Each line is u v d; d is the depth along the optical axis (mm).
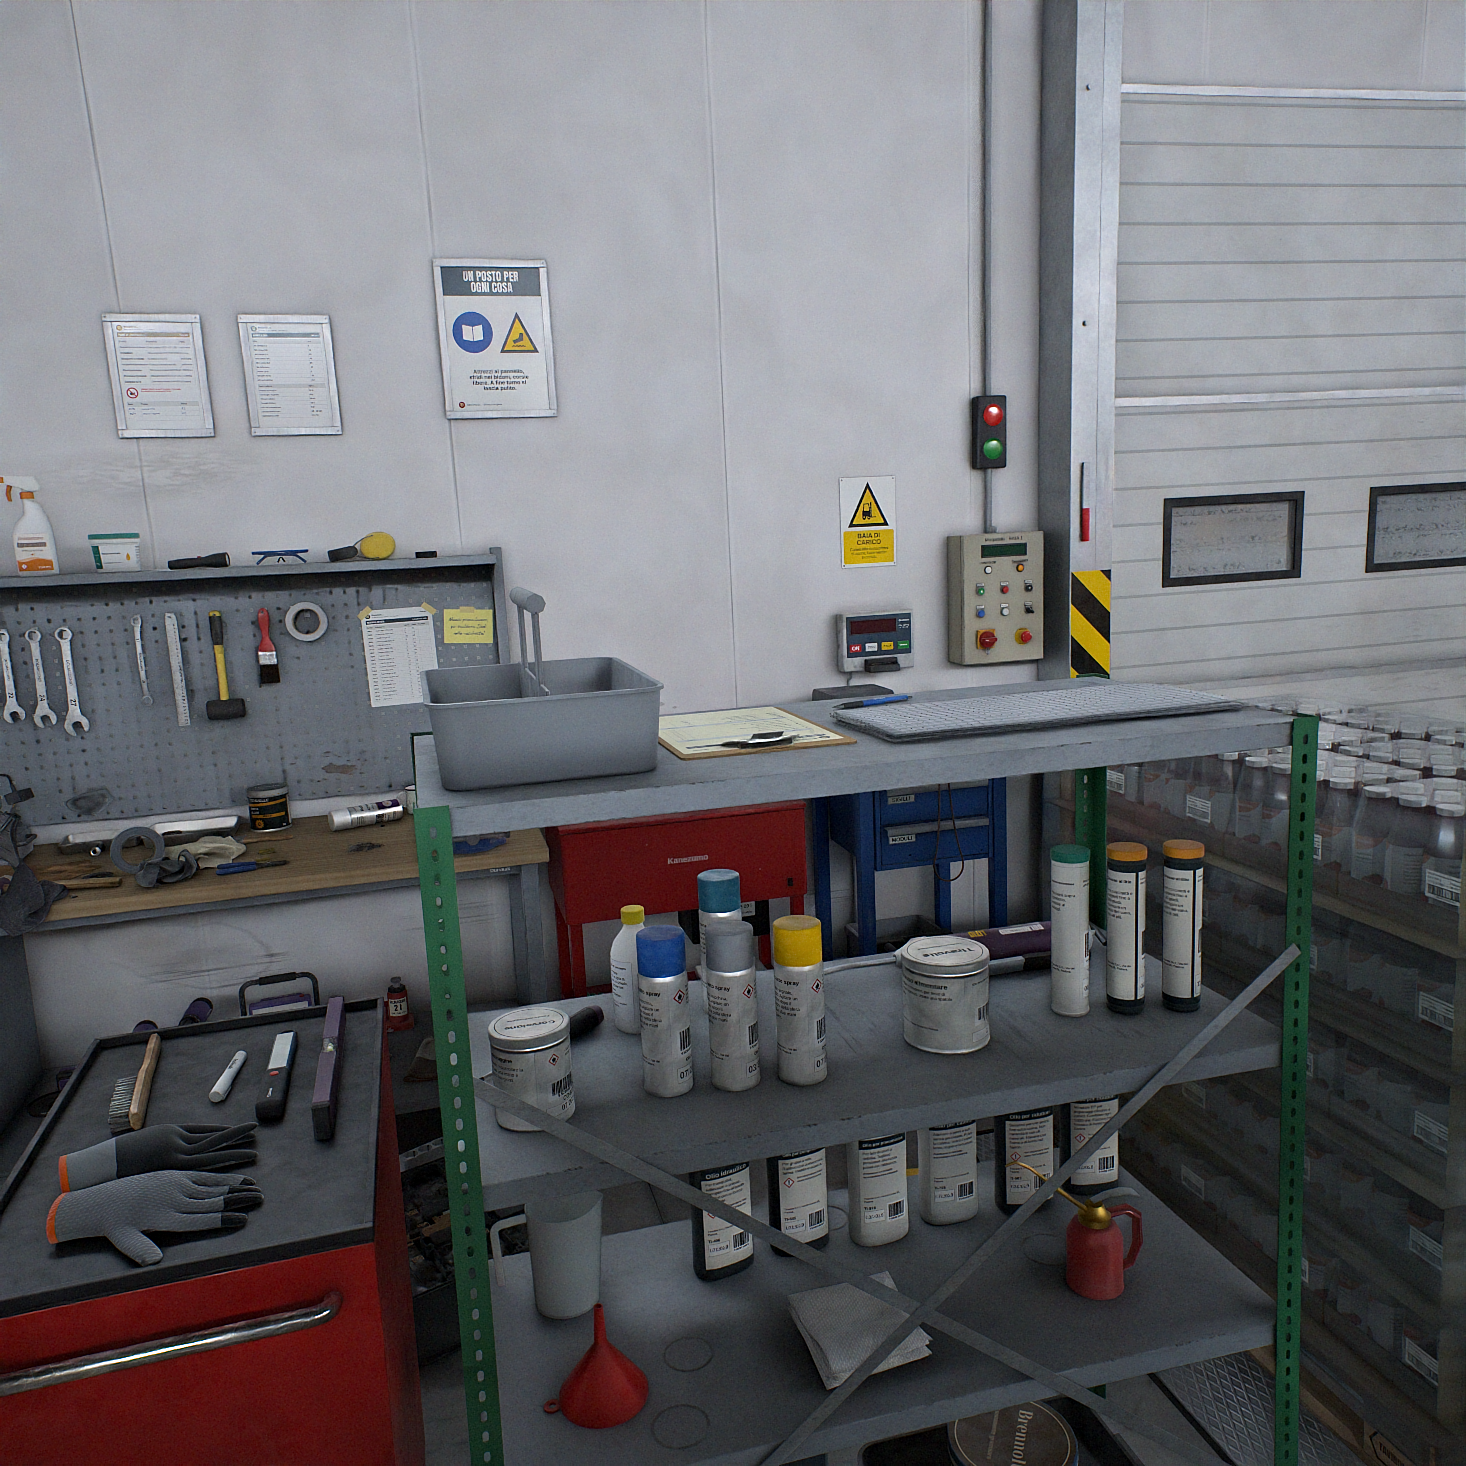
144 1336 1319
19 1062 3421
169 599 3522
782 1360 1612
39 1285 1322
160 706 3562
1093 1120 1931
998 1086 1490
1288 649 4462
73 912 2959
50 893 2966
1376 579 4510
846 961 1927
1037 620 4158
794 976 1489
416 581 3692
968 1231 1875
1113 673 4289
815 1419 1476
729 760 1425
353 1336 1381
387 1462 1416
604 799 1288
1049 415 4106
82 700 3506
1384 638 4564
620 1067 1590
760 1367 1601
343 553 3451
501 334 3668
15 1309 1280
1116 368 4166
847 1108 1452
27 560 3256
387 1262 1560
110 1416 1324
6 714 3427
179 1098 1740
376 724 3729
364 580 3652
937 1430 2062
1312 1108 2307
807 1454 1488
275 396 3534
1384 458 4434
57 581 3228
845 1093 1490
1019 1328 1654
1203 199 4149
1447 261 4436
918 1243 1850
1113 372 3989
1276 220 4233
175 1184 1429
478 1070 1603
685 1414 1525
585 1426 1512
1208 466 4253
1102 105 3833
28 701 3471
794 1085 1517
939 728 1491
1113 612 4249
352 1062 1825
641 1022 1503
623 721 1350
